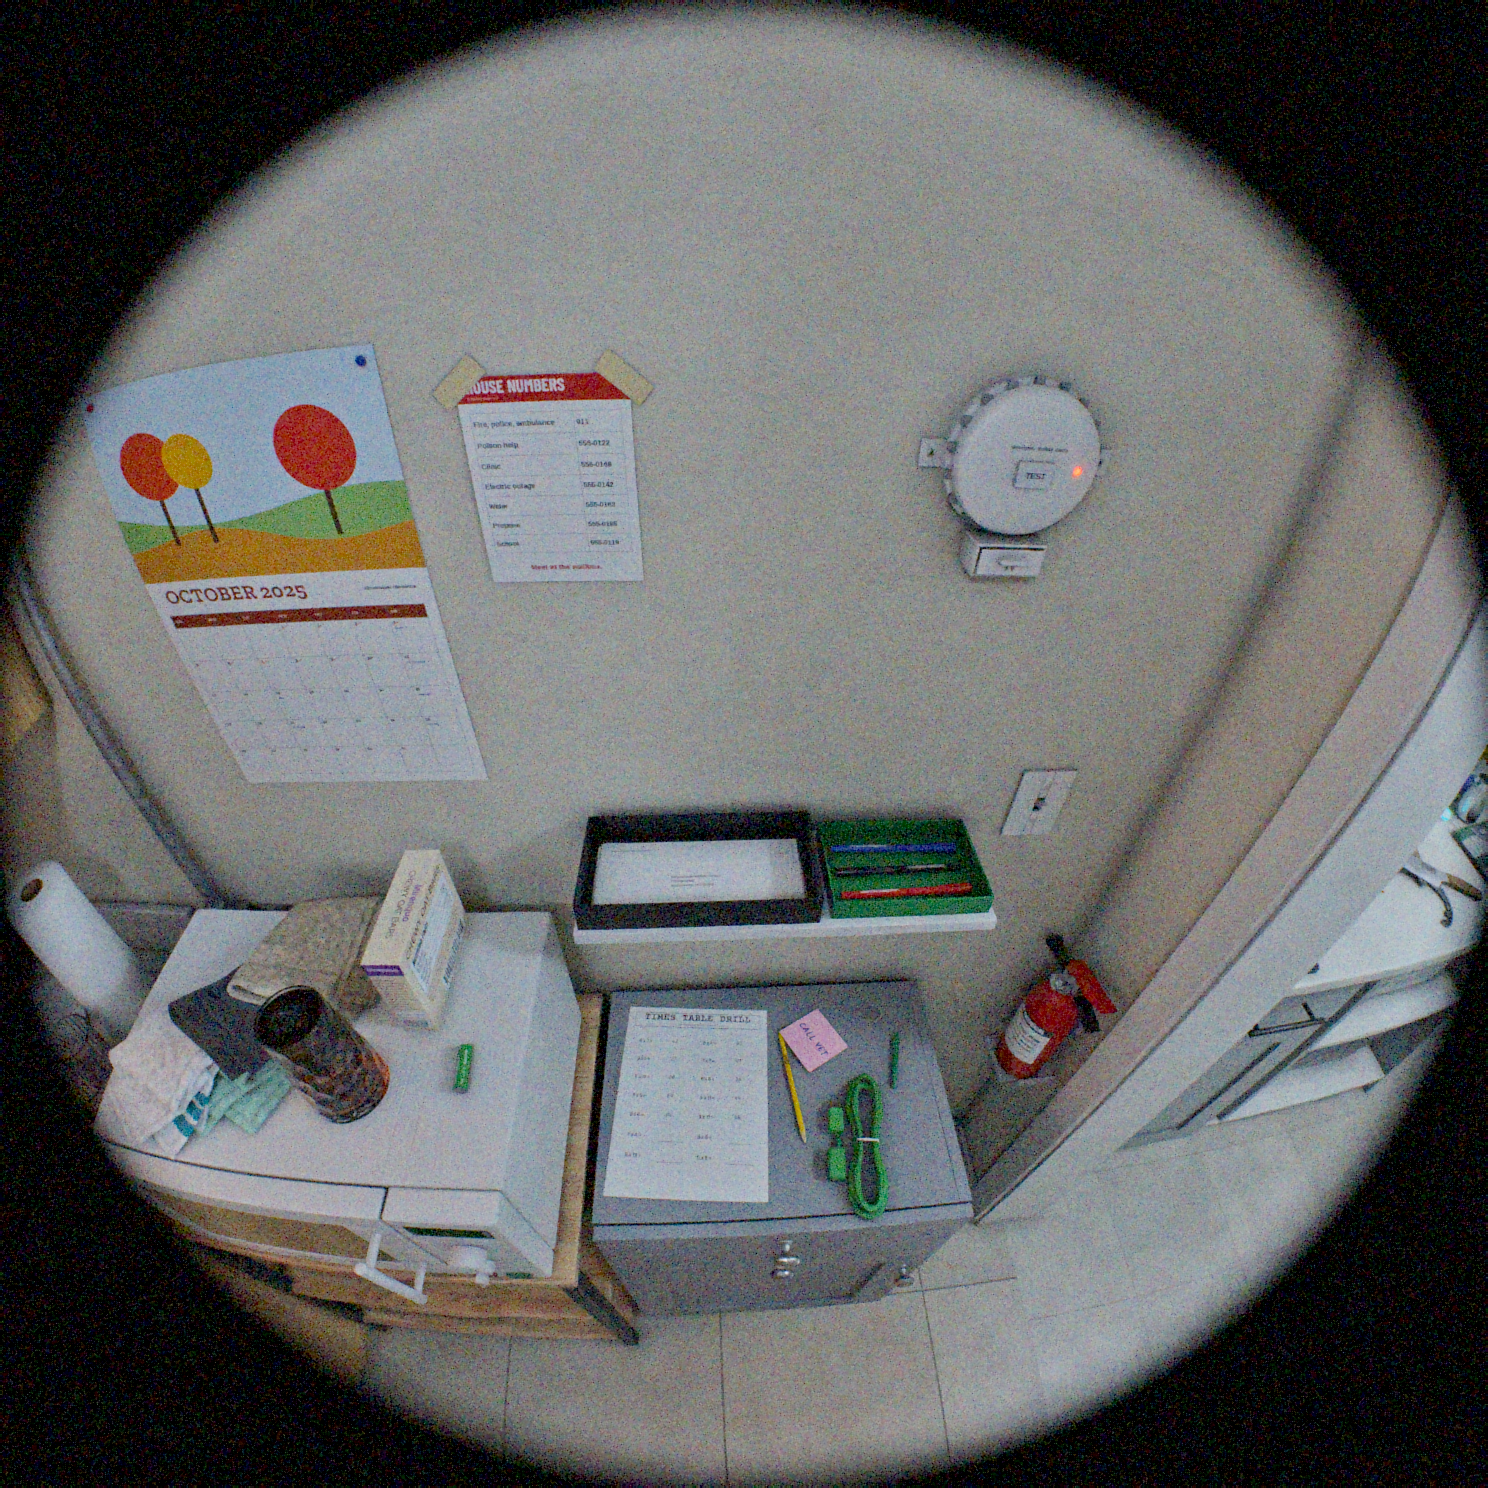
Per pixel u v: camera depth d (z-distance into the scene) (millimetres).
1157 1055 851
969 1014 1197
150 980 834
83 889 866
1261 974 727
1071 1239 1396
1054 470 526
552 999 817
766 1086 936
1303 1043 1262
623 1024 1007
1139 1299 1275
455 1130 614
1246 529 606
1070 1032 1061
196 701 669
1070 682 718
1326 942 695
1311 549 590
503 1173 588
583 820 815
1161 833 846
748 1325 1275
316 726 699
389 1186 572
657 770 769
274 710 682
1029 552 572
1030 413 499
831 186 425
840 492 572
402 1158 589
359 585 598
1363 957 977
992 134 402
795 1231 789
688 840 823
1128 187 421
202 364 462
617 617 638
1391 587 501
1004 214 438
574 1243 766
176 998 647
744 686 699
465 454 532
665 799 800
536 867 867
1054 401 495
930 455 549
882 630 664
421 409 506
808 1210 808
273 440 507
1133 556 623
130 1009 790
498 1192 575
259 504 540
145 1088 585
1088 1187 1487
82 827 782
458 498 555
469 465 537
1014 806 833
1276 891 632
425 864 707
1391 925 1025
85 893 872
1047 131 399
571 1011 925
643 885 759
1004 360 506
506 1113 631
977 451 519
